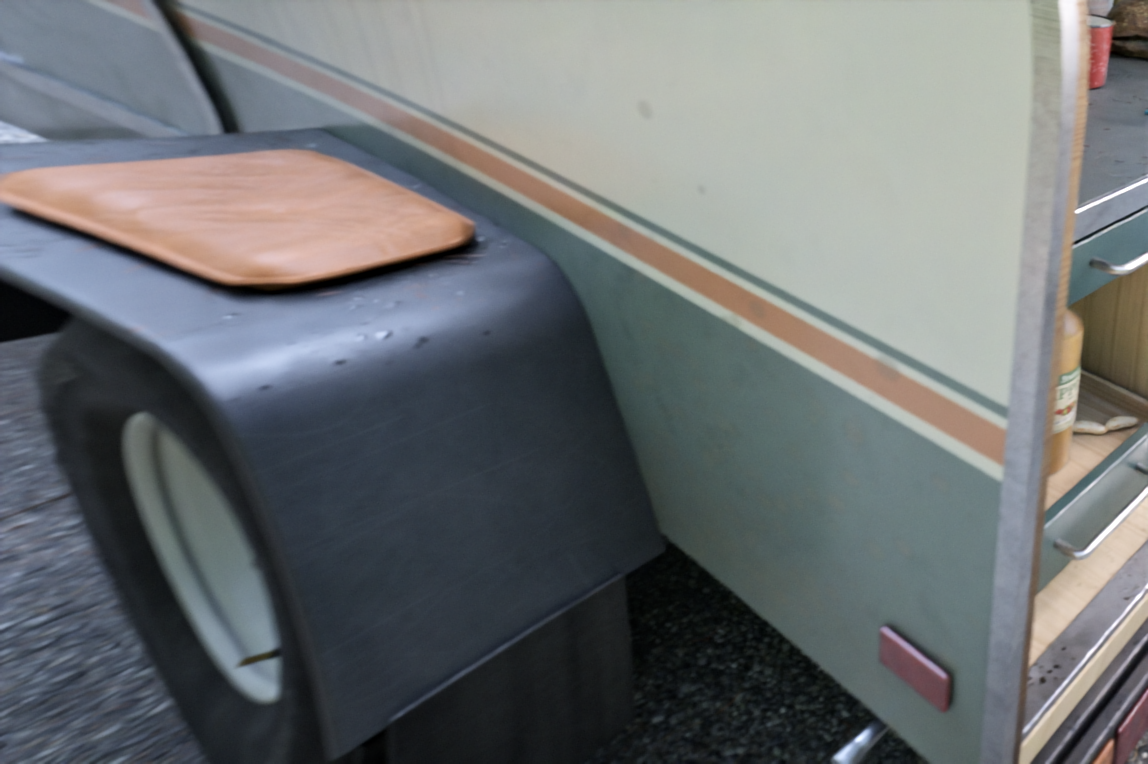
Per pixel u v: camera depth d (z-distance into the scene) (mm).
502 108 946
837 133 628
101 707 1339
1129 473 997
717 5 672
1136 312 1139
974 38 527
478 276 926
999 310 577
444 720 853
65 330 1092
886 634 751
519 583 891
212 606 1236
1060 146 510
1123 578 924
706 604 1420
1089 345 1204
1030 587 672
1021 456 599
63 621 1454
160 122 1572
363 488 817
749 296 757
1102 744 819
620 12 757
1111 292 1155
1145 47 1276
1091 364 1211
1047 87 502
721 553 919
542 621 896
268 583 964
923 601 719
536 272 954
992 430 613
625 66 776
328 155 1185
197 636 1229
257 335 816
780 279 722
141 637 1265
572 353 946
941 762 765
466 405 872
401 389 839
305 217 955
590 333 962
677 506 953
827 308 693
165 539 1230
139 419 1117
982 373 603
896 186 606
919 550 704
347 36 1121
